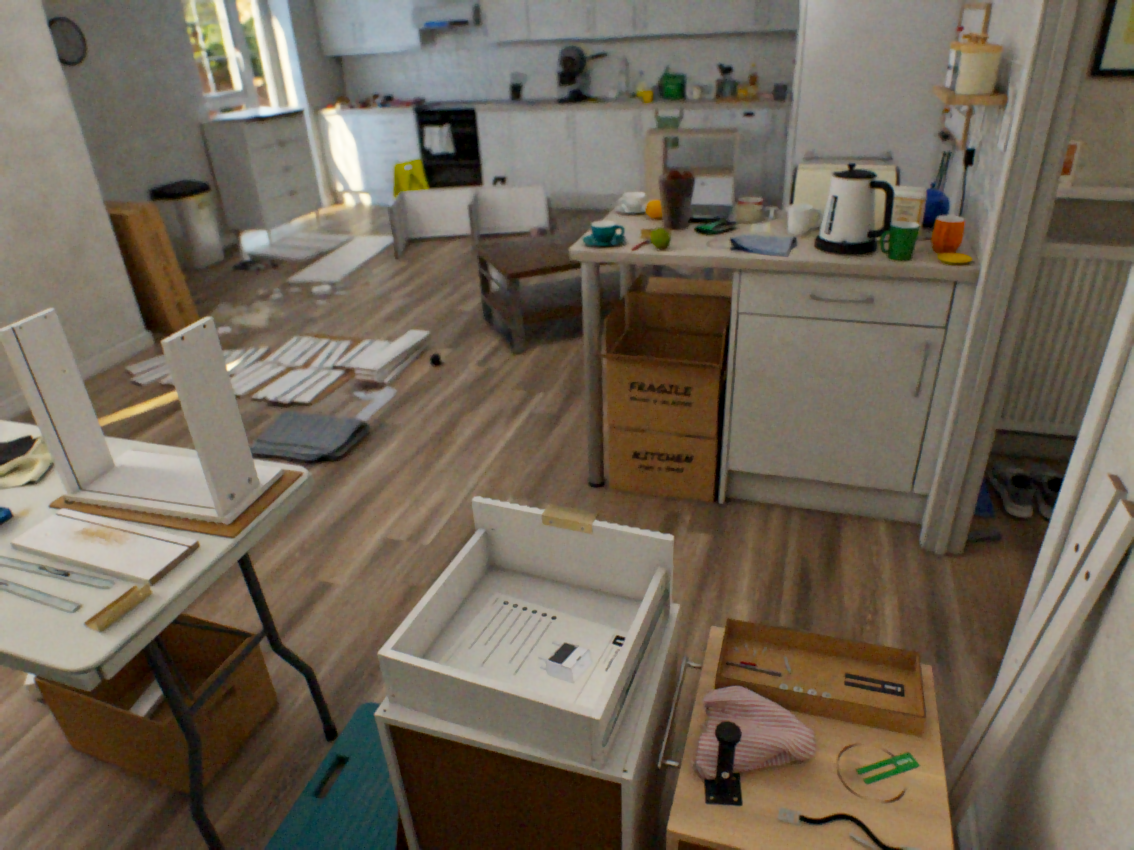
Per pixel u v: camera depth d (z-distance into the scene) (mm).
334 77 7371
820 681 1312
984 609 2141
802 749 1144
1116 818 920
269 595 2341
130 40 5155
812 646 1369
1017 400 2675
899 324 2183
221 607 2300
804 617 2151
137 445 1701
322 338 4216
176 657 2038
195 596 1285
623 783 1112
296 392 3575
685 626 2143
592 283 2421
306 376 3736
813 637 1359
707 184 5519
